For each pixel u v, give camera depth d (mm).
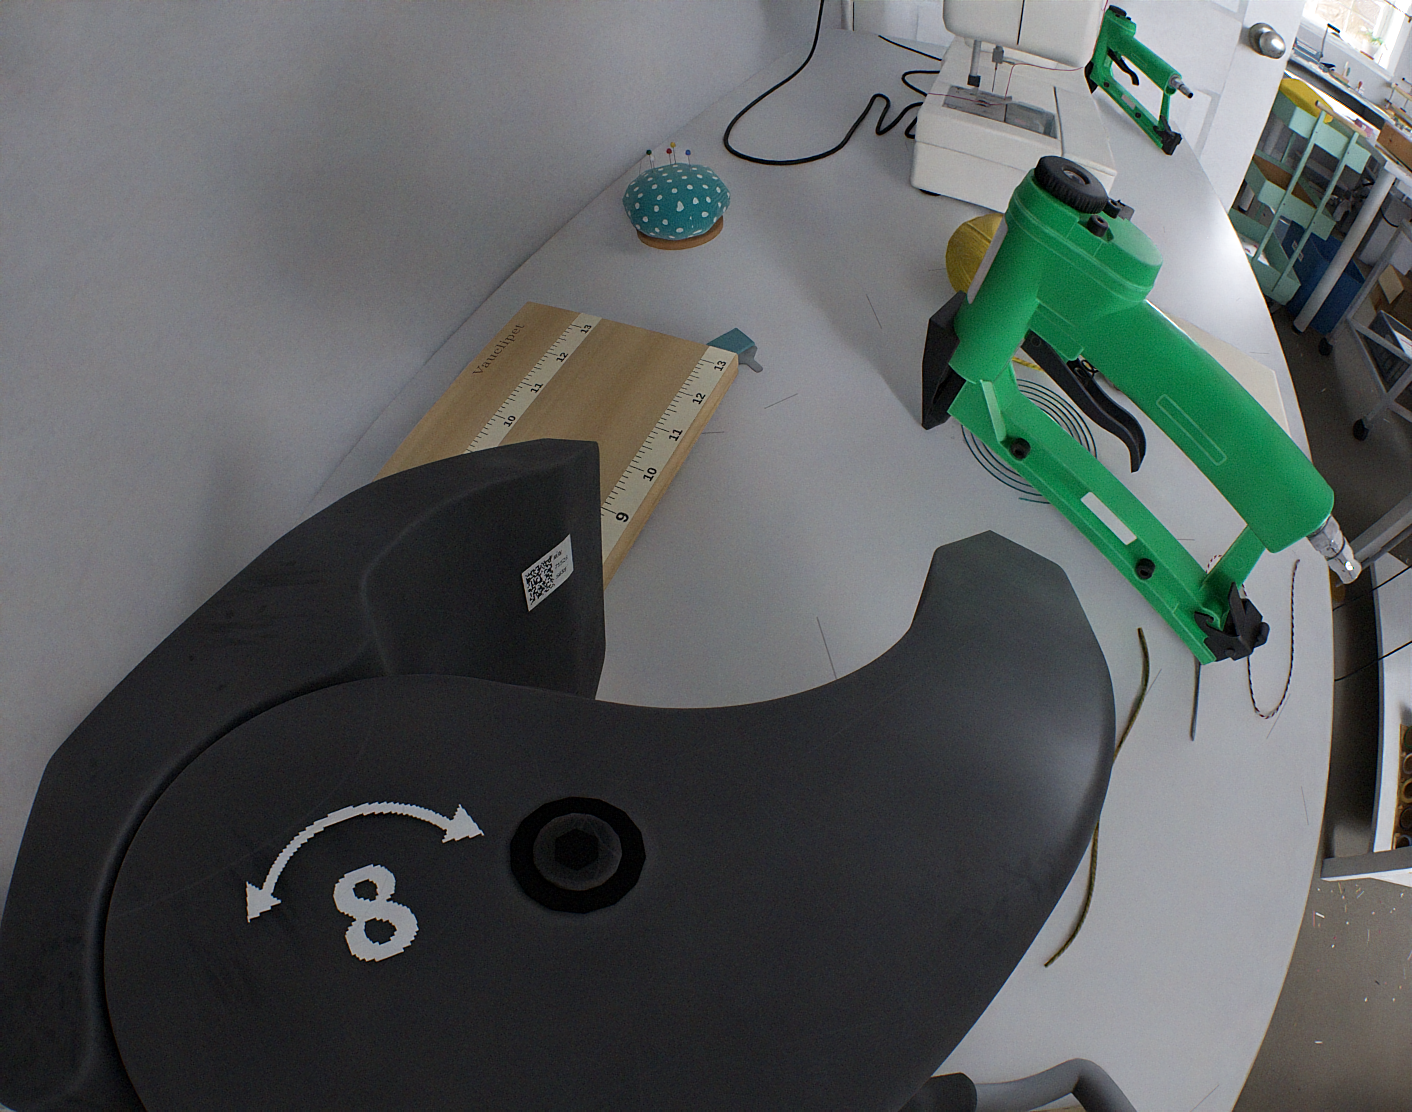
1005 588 64
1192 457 155
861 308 341
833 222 396
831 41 694
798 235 390
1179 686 193
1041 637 53
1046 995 139
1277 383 267
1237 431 133
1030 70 418
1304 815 137
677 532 273
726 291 363
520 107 340
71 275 141
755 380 318
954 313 223
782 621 243
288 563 55
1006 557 76
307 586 52
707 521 274
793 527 267
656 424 283
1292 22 327
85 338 158
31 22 67
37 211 113
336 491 317
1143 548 199
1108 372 169
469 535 77
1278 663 182
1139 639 209
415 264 327
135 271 170
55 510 164
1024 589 65
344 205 262
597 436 284
